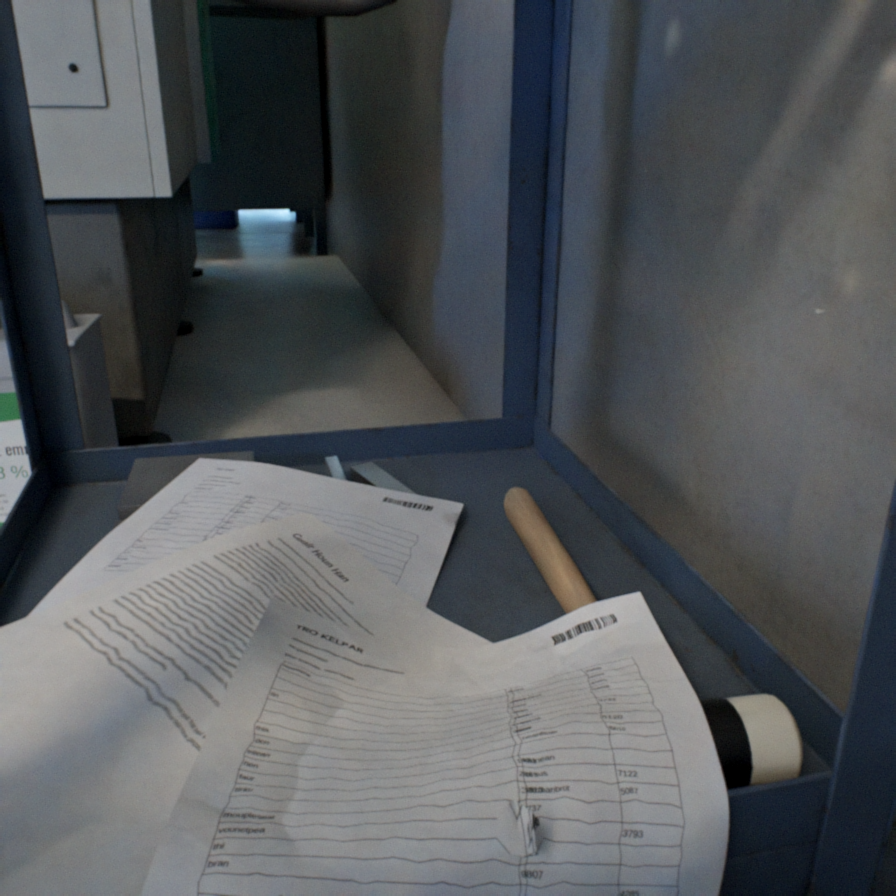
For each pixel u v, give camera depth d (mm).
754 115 536
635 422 740
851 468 475
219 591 467
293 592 483
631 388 743
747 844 345
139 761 355
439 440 743
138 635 428
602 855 317
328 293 2328
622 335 752
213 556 503
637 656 414
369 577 527
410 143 1580
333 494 614
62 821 329
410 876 301
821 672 516
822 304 487
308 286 2426
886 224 434
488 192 1116
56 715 374
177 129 1212
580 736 347
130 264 1052
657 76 652
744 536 587
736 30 547
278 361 1673
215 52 2670
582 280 830
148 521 554
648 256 691
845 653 493
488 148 1100
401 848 305
